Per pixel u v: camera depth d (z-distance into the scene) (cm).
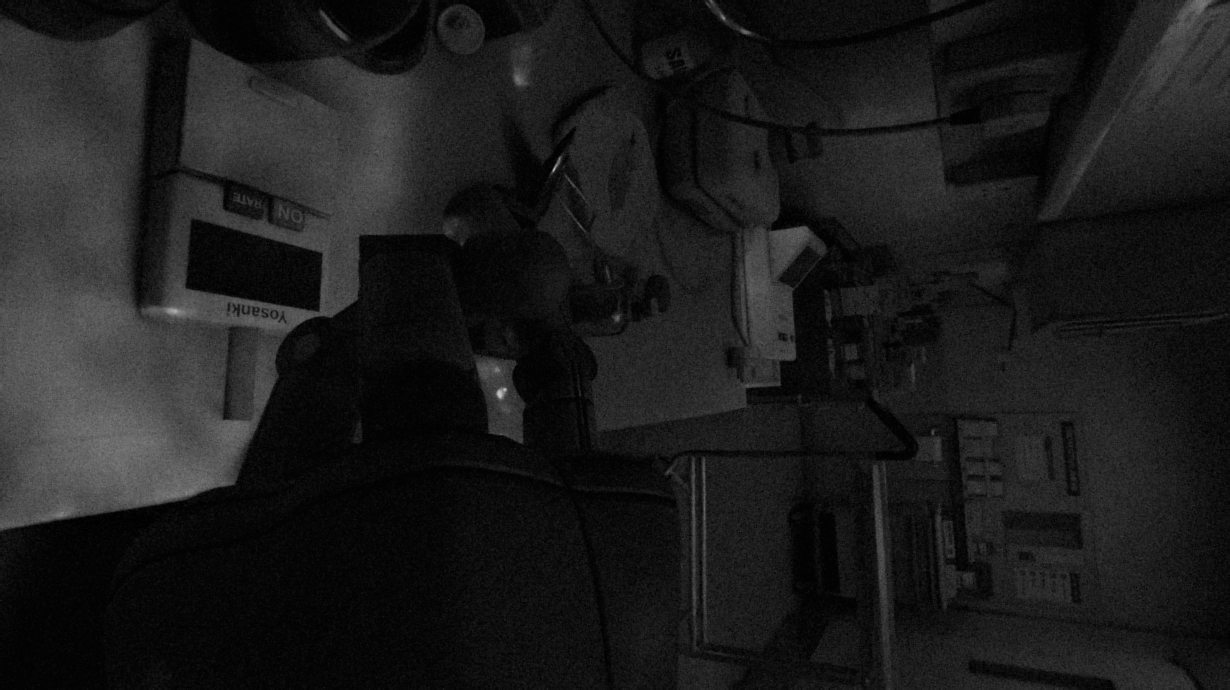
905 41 97.3
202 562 8.3
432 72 45.8
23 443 24.4
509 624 8.0
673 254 82.4
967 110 50.5
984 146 70.4
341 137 38.4
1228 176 175.4
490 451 8.8
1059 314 220.0
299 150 32.9
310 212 33.7
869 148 142.3
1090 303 216.0
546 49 59.3
